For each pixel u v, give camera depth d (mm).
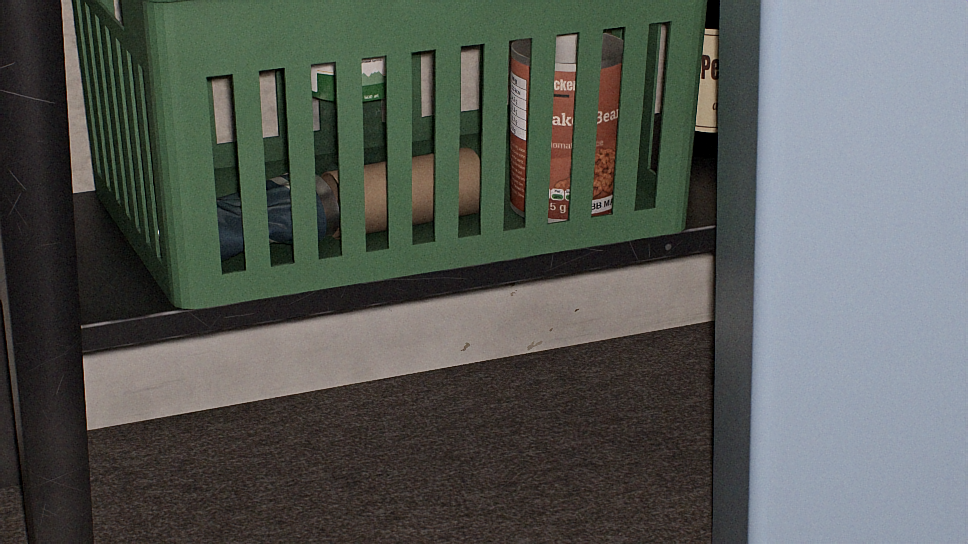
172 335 1304
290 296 1325
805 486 1056
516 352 1711
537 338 1714
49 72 1204
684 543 1442
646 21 1341
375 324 1654
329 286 1330
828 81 973
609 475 1529
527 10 1306
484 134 1329
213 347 1608
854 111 978
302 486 1515
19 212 1229
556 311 1712
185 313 1302
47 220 1237
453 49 1298
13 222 1229
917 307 1016
